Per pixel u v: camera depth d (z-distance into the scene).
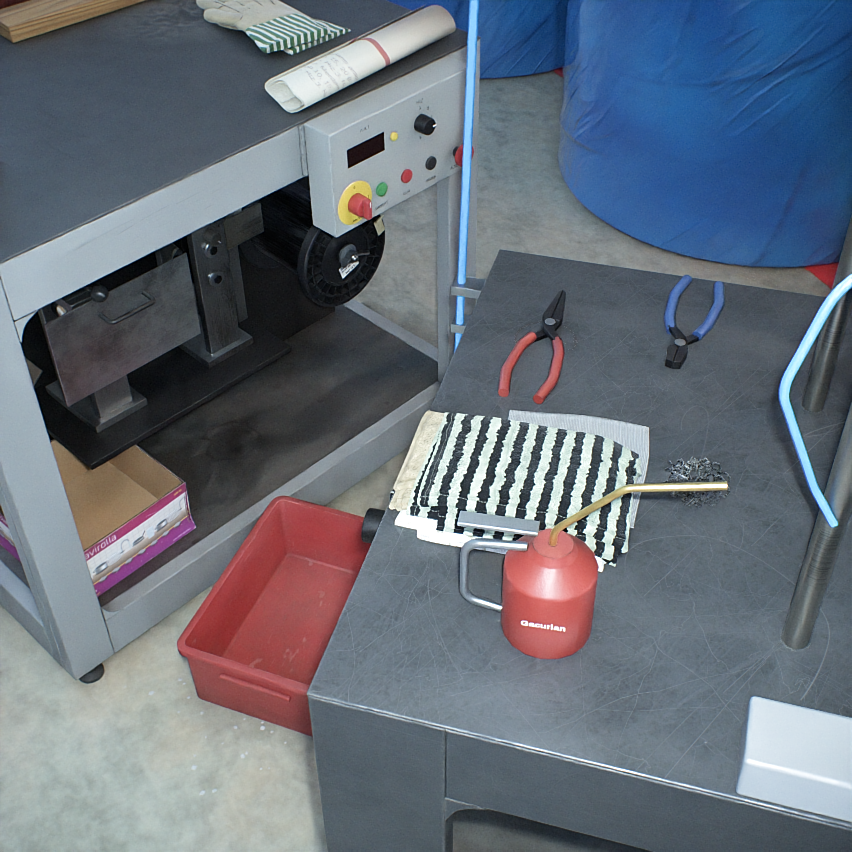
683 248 2.833
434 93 1.795
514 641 0.973
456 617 1.004
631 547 1.060
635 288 1.354
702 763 0.897
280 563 2.135
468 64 1.207
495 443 1.093
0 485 1.657
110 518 2.074
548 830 1.504
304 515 2.071
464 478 1.062
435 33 1.856
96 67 1.844
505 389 1.209
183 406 1.992
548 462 1.073
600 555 1.021
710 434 1.169
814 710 0.878
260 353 2.095
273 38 1.860
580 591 0.924
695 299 1.336
